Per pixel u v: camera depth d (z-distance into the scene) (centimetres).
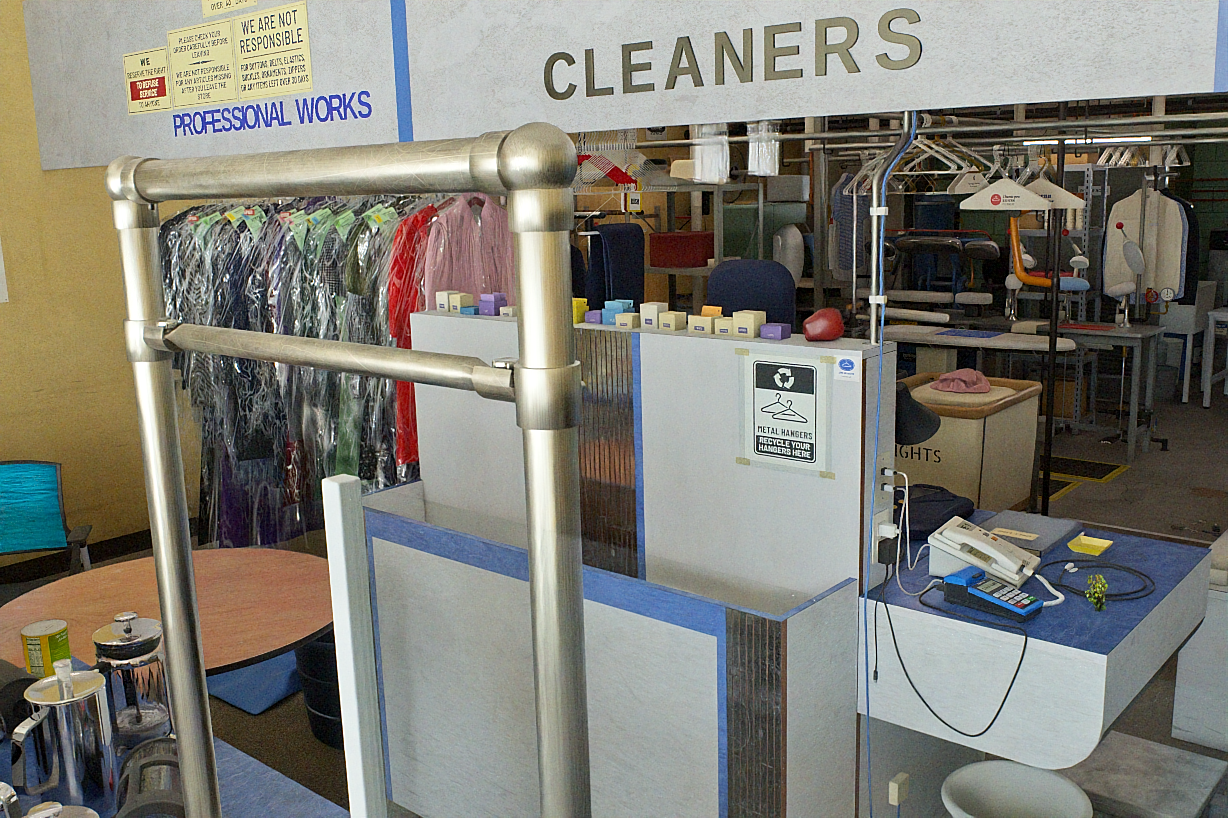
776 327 261.7
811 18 252.7
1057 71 220.1
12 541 394.2
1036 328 711.8
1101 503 609.5
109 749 161.8
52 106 503.1
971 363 816.8
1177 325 848.6
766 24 260.4
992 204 498.7
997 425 512.1
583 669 81.6
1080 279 709.4
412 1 337.1
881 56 242.6
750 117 267.5
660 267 595.7
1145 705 379.9
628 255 427.6
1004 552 255.0
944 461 508.2
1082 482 650.9
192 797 122.8
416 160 80.4
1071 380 773.2
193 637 120.0
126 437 566.4
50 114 505.7
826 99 253.8
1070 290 708.9
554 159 72.9
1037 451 591.4
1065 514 592.4
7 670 186.8
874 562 256.0
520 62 312.7
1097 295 765.2
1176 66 206.1
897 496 312.3
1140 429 696.9
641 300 436.8
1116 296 742.1
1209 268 932.8
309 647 354.8
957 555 257.9
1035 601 237.5
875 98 246.0
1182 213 706.9
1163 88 208.2
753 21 262.5
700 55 273.7
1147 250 702.9
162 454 115.3
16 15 505.2
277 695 398.4
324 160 87.7
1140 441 743.1
